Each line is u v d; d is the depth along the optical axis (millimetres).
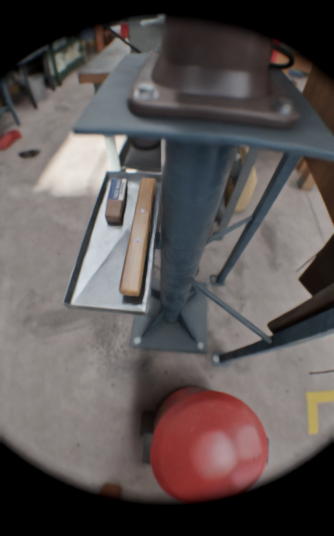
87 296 403
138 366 896
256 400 836
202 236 397
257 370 896
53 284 1068
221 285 1086
